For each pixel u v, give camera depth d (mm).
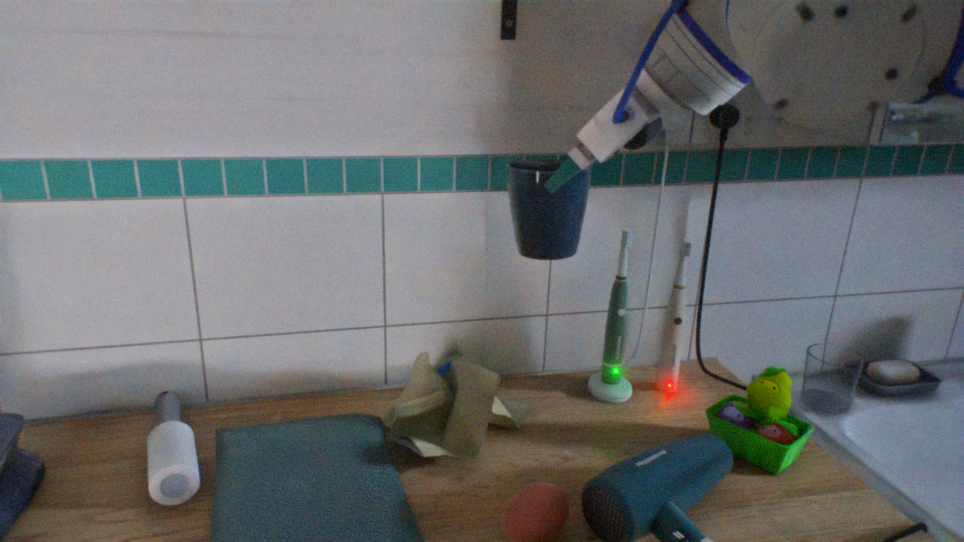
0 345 967
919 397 1232
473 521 837
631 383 1154
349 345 1081
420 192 1025
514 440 992
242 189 967
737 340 1244
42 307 962
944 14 493
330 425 935
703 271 1162
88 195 927
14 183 904
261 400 1072
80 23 869
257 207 980
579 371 1185
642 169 1092
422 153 1014
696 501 838
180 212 960
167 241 969
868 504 896
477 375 951
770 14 503
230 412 1041
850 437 1181
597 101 1048
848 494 912
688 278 1179
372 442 928
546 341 1158
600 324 1171
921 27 483
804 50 491
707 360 1237
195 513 840
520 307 1126
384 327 1084
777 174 1149
